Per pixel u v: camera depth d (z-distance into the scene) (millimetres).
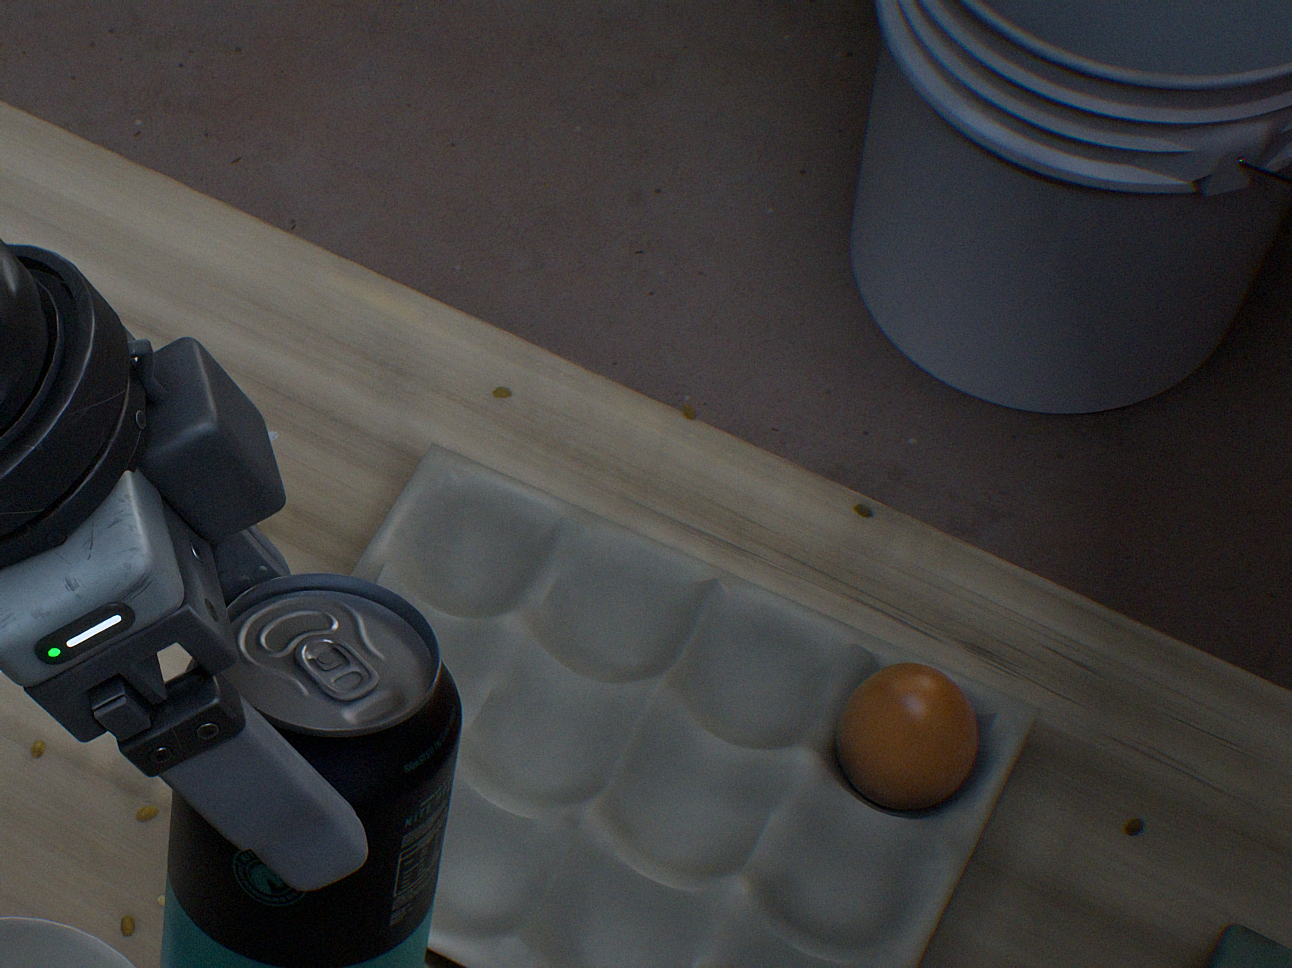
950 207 1889
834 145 2145
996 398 2016
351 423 1045
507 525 1004
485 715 965
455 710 615
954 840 925
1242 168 1757
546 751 971
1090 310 1906
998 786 934
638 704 948
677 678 961
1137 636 985
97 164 1110
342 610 623
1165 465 1994
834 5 2211
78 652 533
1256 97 1719
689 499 1021
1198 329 1957
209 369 550
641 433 1036
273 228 1091
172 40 2231
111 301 1078
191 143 2181
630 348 2067
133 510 530
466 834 951
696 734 953
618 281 2096
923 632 990
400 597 622
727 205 2124
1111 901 938
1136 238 1835
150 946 949
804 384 2043
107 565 524
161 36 2234
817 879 941
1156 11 2037
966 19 1755
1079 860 945
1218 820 950
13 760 986
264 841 580
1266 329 2044
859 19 2203
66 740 988
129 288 1081
